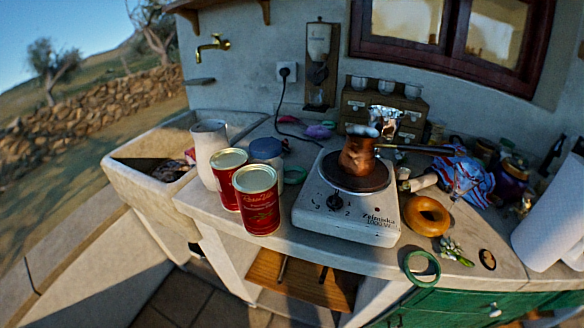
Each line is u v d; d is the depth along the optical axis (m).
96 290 0.529
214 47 0.703
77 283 0.446
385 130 0.436
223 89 0.914
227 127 0.963
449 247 0.273
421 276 0.266
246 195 0.273
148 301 0.833
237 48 0.773
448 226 0.304
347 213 0.305
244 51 0.772
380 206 0.317
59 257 0.404
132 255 0.748
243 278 0.692
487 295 0.252
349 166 0.367
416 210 0.338
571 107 0.344
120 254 0.679
